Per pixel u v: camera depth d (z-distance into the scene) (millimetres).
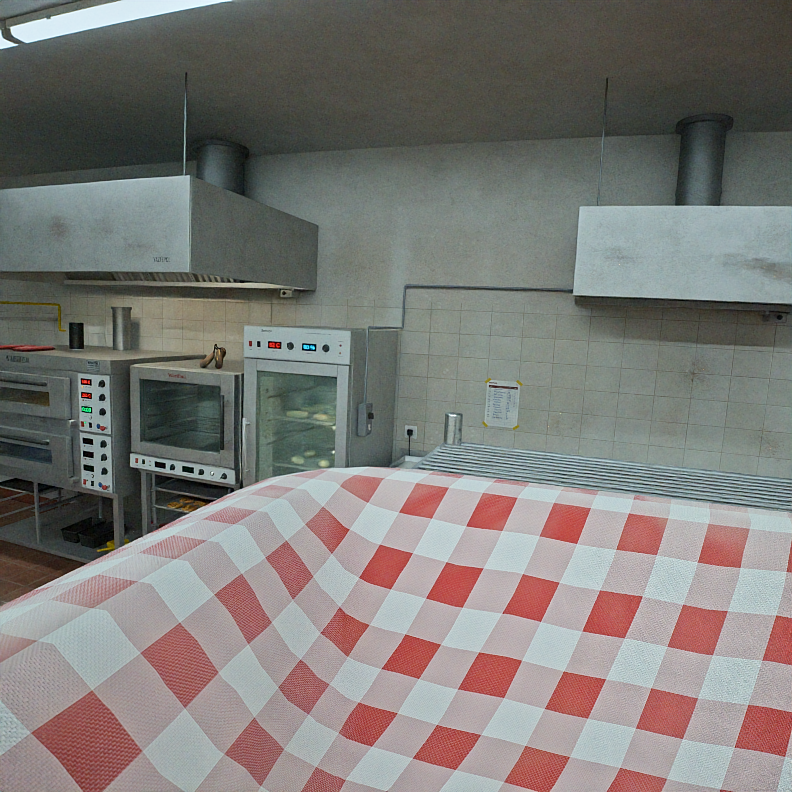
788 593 111
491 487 132
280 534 113
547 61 2276
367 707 135
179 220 2561
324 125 3200
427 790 134
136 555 83
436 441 3673
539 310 3366
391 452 3697
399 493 135
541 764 126
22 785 55
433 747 133
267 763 104
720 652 116
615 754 121
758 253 2227
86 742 64
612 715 122
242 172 3716
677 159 3028
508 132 3168
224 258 2825
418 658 132
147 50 2317
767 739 112
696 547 118
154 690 76
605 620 122
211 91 2752
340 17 2014
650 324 3171
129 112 3076
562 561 124
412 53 2273
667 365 3165
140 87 2719
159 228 2603
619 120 2876
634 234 2374
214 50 2307
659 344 3167
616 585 121
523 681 126
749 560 114
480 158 3378
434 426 3666
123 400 3405
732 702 115
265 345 3043
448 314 3552
